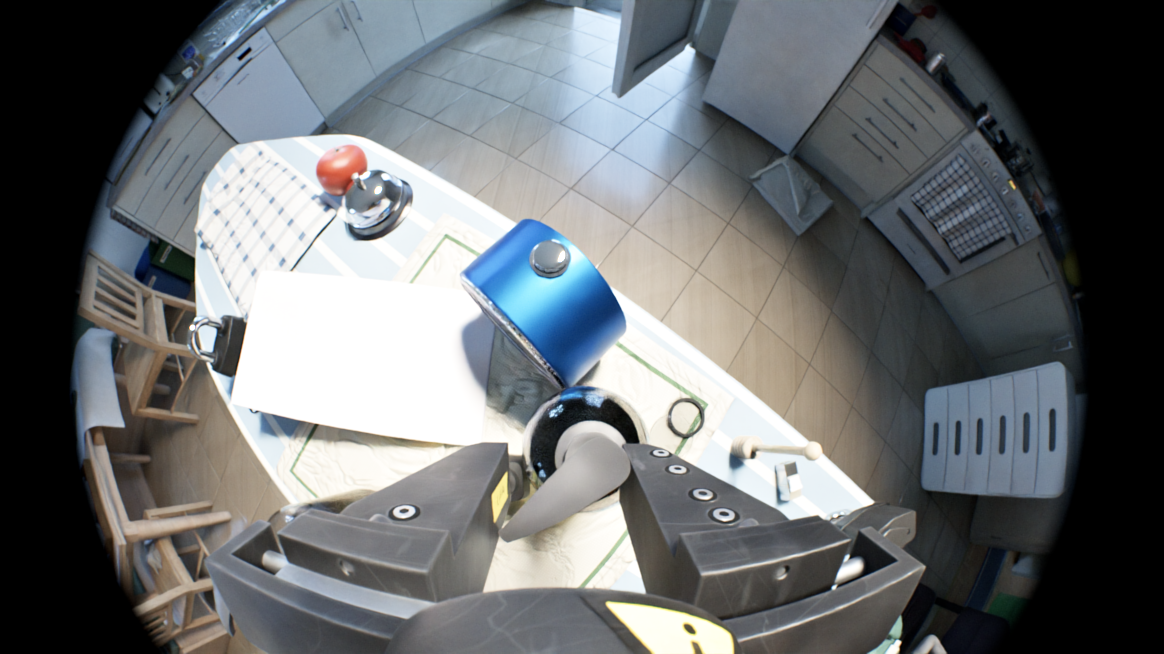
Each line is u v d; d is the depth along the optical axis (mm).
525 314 184
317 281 250
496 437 279
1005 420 670
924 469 1118
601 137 1378
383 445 273
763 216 1335
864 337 1254
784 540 53
